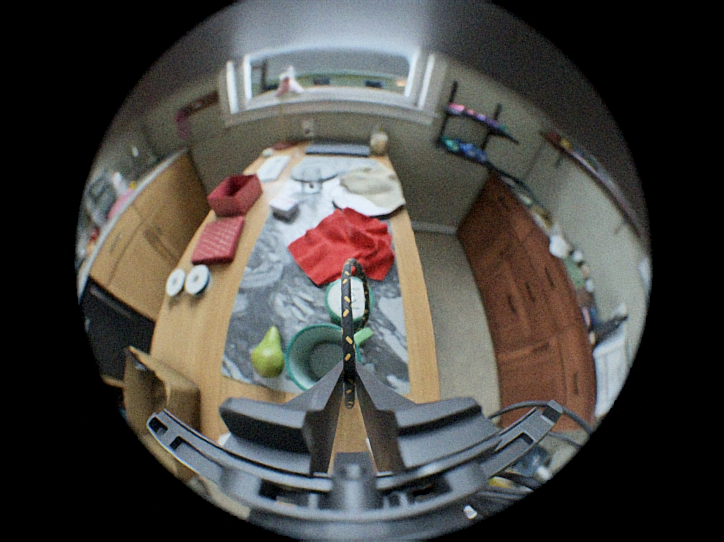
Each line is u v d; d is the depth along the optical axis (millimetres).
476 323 1080
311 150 712
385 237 430
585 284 428
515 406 89
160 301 602
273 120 739
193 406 122
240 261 351
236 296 298
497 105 577
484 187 1098
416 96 705
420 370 262
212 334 240
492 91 507
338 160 699
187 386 134
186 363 183
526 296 709
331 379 74
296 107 691
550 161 649
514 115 586
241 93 557
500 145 816
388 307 330
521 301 744
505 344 799
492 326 965
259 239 392
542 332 536
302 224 436
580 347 264
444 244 1522
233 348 236
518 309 757
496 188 964
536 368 497
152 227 525
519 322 732
